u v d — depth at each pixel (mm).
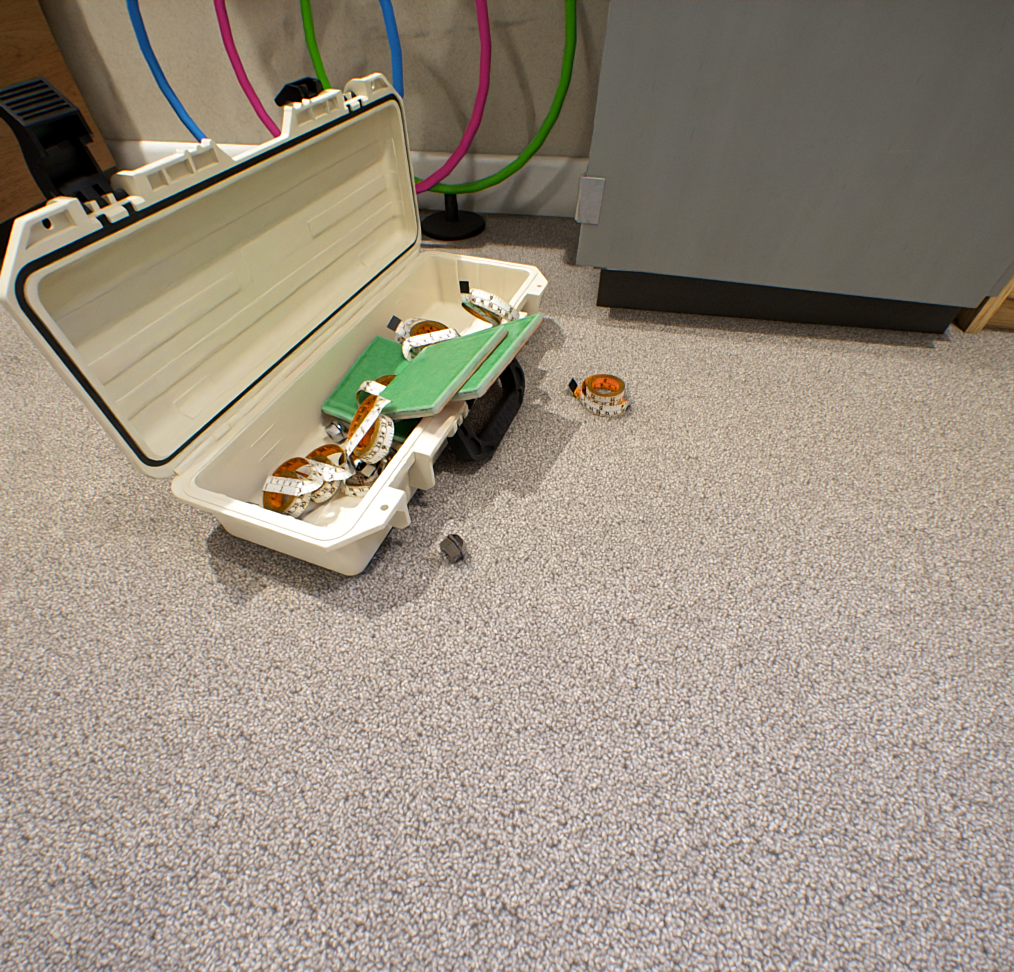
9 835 337
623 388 607
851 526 492
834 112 513
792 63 491
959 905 306
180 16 867
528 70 840
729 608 438
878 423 588
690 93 522
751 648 414
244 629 432
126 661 415
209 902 313
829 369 656
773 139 538
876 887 312
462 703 389
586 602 444
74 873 323
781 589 449
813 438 573
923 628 422
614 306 759
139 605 448
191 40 890
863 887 313
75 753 370
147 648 422
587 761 362
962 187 539
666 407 611
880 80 489
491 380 463
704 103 526
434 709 387
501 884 317
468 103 888
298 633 429
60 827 340
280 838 334
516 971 290
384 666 409
